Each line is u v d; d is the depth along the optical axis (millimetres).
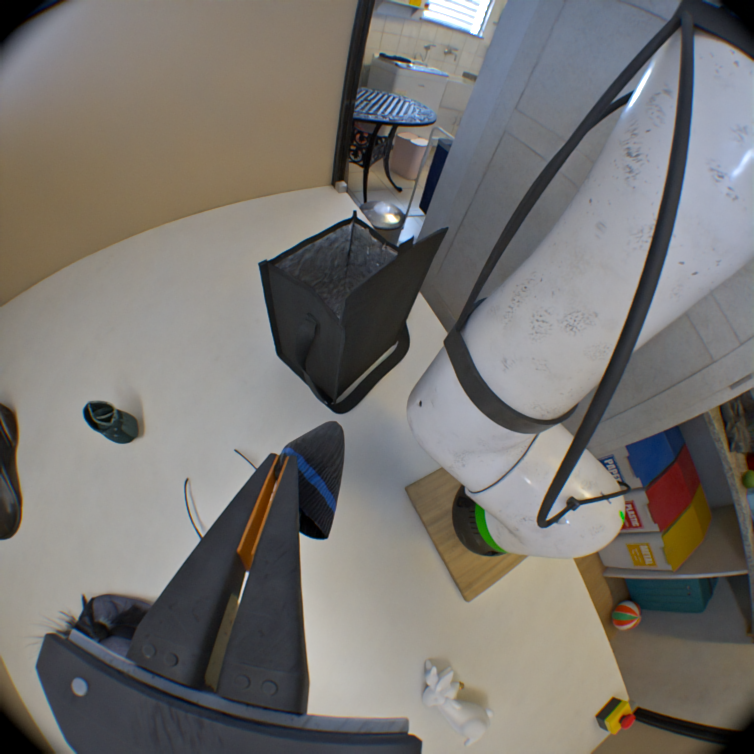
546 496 103
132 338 496
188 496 407
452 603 410
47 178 318
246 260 633
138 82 298
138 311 524
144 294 544
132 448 412
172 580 74
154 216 610
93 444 392
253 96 477
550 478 258
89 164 376
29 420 360
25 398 372
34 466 330
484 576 425
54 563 272
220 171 615
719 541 667
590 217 114
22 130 182
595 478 262
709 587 667
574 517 250
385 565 424
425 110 1478
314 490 166
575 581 450
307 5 312
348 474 479
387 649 359
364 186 1778
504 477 272
